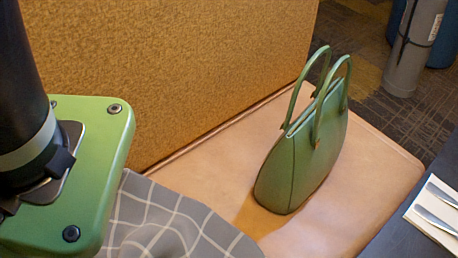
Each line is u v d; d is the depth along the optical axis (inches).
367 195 33.43
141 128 29.78
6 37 2.62
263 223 31.21
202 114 34.81
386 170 35.72
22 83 2.98
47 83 20.89
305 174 29.21
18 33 2.79
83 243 3.23
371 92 71.97
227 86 34.92
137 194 31.54
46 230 3.27
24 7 16.99
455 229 16.88
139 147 31.00
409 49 63.89
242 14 30.21
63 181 3.69
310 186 30.96
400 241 17.04
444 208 18.25
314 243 29.84
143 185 32.00
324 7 97.76
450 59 78.29
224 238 29.30
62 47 20.31
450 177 20.09
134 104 27.64
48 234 3.24
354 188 34.07
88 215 3.45
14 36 2.73
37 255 3.17
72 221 3.38
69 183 3.71
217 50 30.78
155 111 29.82
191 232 28.88
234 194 33.12
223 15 28.72
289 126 28.71
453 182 19.80
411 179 35.05
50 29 19.01
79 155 4.00
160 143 32.83
